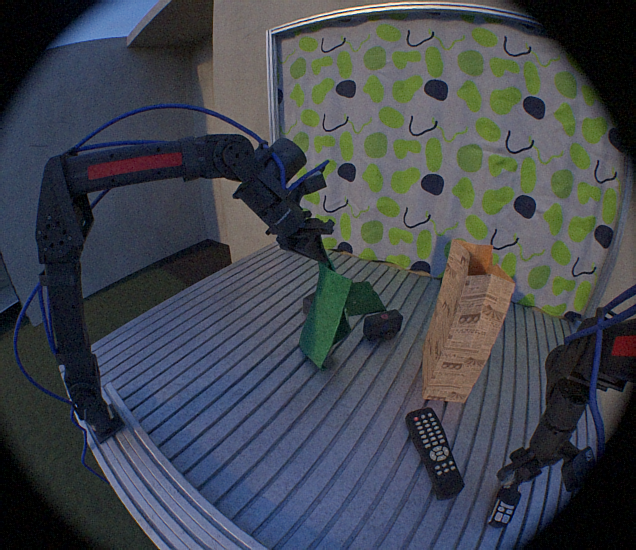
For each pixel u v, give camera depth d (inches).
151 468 12.32
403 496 12.52
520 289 27.88
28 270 60.88
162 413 17.88
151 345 24.81
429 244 34.81
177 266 104.45
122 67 64.49
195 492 11.45
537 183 22.09
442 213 31.46
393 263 40.87
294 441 16.53
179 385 20.61
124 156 9.77
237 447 15.97
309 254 17.71
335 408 18.95
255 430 17.29
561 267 23.25
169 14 47.88
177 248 117.04
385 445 15.80
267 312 29.83
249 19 33.88
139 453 13.09
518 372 19.26
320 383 21.15
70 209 8.48
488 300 14.26
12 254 53.83
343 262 40.24
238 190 15.79
